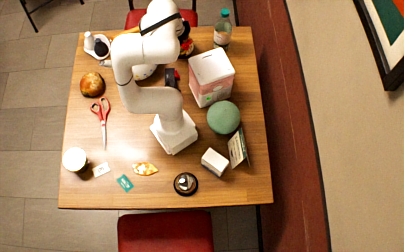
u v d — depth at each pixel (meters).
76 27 2.282
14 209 1.740
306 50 0.947
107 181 1.099
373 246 0.571
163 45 0.756
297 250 1.066
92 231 1.724
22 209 1.745
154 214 1.339
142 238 1.286
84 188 1.085
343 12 0.681
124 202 1.073
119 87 0.850
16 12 2.354
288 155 1.182
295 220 1.098
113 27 2.285
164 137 1.090
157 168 1.124
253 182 1.116
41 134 1.940
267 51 1.439
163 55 0.765
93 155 1.133
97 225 1.739
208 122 1.122
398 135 0.502
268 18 1.382
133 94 0.894
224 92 1.177
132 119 1.193
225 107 1.093
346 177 0.712
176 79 1.260
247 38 1.357
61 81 2.095
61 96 2.050
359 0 0.562
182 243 1.285
